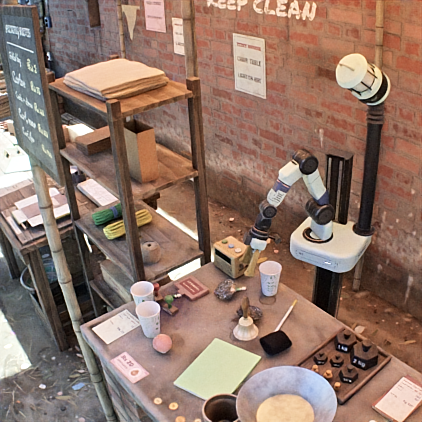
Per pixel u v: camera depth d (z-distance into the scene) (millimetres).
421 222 2456
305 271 3179
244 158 3540
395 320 2702
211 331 1615
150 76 1669
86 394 2370
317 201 1709
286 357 1489
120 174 1590
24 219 2316
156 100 1584
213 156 3850
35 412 2249
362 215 1770
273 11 2769
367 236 1797
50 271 3238
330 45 2536
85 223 2207
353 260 1716
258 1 2832
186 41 1894
